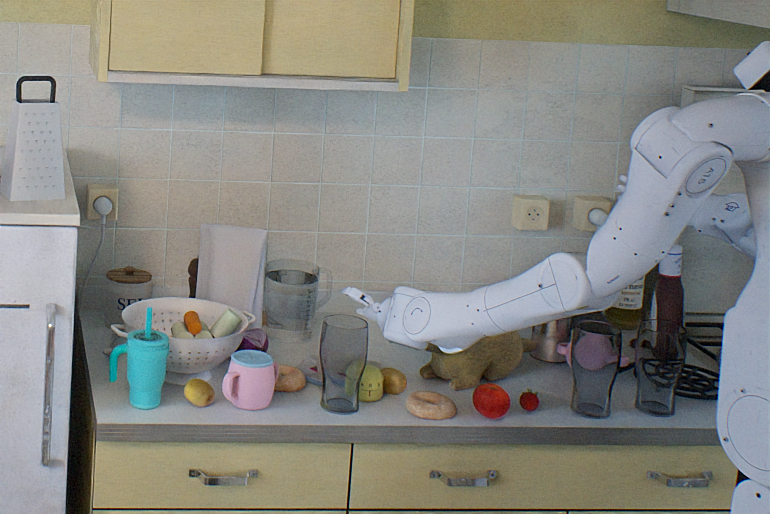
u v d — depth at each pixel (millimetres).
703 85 2695
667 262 2520
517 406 2275
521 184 2772
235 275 2522
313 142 2720
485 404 2192
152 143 2690
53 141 2177
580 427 2194
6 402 2118
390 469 2205
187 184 2708
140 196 2702
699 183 1750
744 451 1846
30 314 2102
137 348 2164
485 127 2749
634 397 2343
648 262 1794
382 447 2199
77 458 2559
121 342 2510
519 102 2749
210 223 2723
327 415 2195
